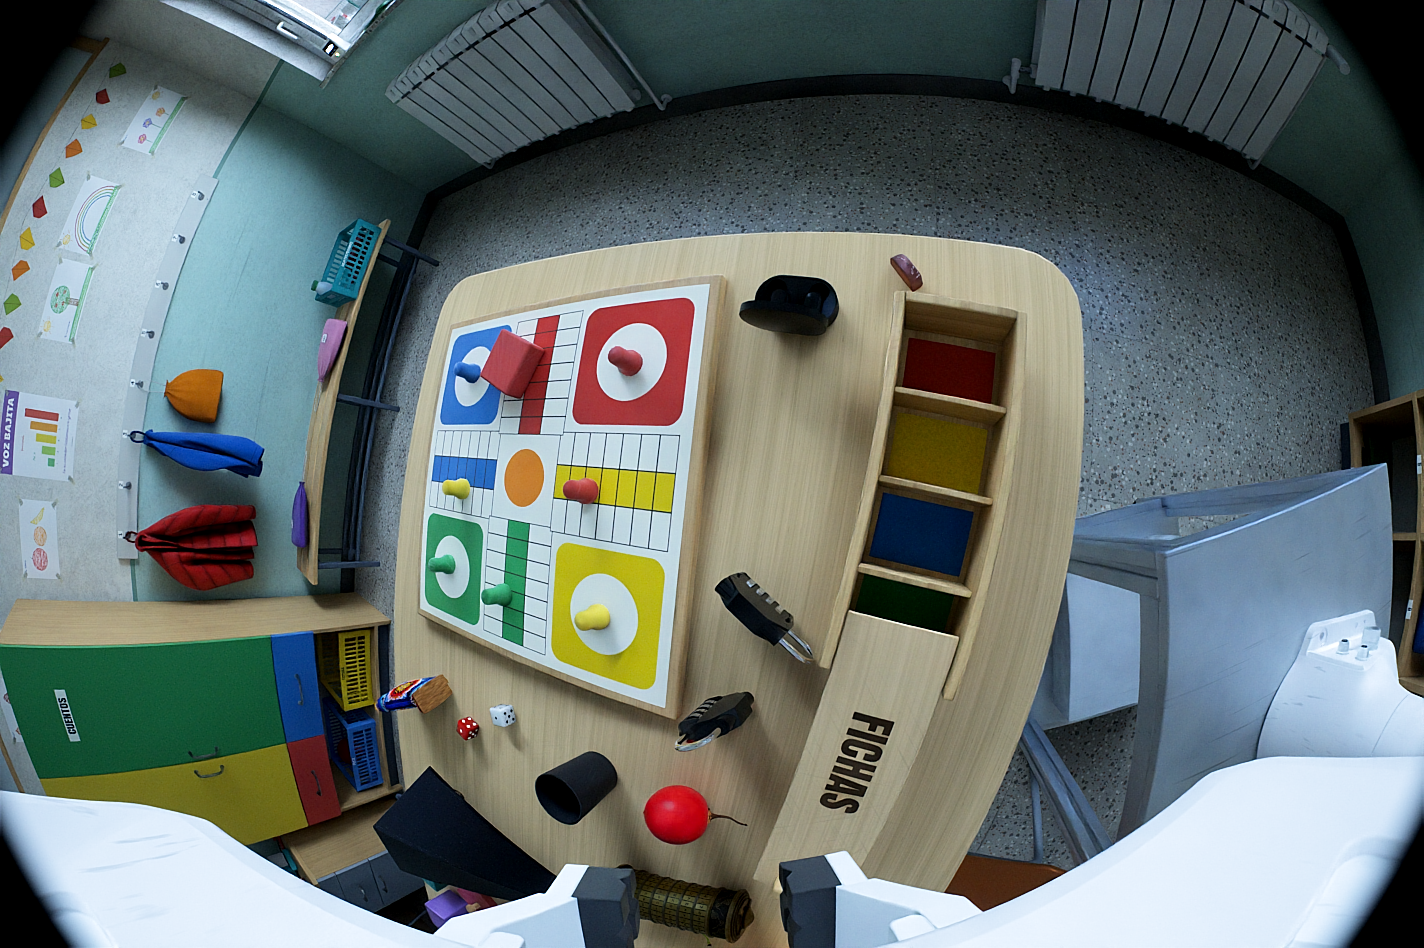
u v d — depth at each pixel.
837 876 0.062
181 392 0.885
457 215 1.726
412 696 0.396
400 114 1.142
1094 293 0.761
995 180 0.860
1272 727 0.130
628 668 0.341
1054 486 0.244
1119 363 0.737
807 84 1.022
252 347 1.188
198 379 0.948
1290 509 0.157
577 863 0.366
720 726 0.262
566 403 0.385
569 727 0.376
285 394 1.388
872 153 0.995
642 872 0.320
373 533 1.749
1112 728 0.671
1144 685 0.240
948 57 0.760
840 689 0.246
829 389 0.310
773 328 0.300
